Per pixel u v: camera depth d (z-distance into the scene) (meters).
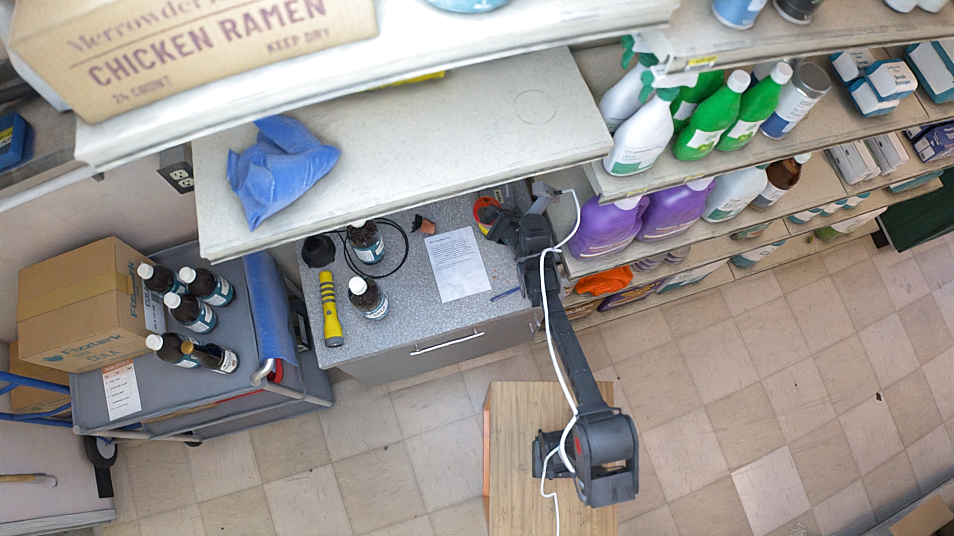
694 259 1.650
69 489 1.642
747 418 2.075
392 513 1.934
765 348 2.172
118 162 0.482
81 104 0.425
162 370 1.250
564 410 1.284
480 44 0.514
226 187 0.767
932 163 1.430
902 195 1.763
